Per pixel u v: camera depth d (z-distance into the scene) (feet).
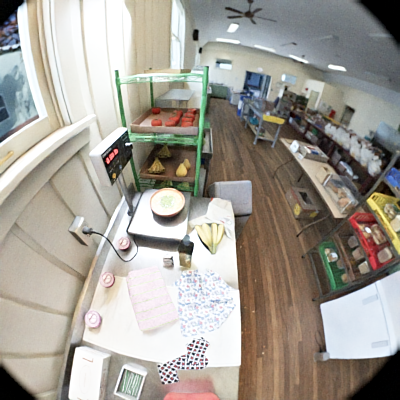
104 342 1.326
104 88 1.794
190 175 3.638
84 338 1.292
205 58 23.836
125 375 1.029
